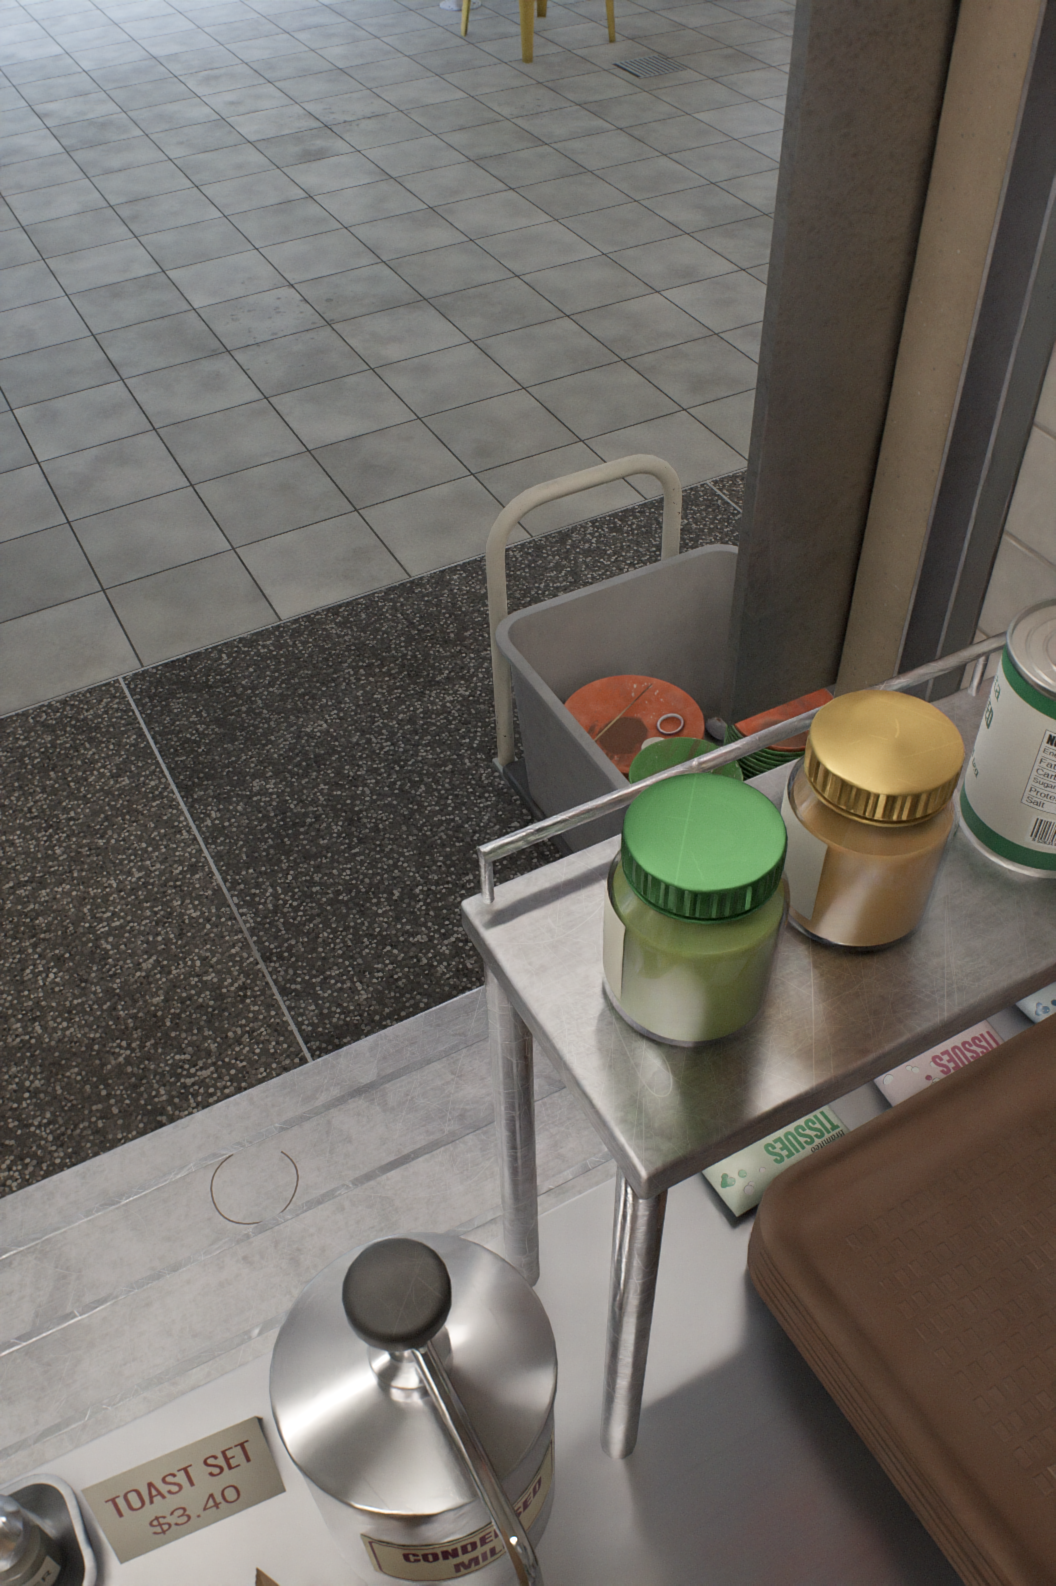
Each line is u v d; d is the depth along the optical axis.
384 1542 0.629
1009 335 1.038
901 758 0.518
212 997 2.114
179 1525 0.744
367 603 2.814
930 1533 0.722
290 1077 1.033
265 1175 0.975
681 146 4.607
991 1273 0.789
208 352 3.612
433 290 3.844
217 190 4.419
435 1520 0.593
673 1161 0.505
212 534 3.005
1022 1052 0.879
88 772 2.476
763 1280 0.813
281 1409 0.620
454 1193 0.962
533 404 3.375
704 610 2.234
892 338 1.103
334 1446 0.606
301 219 4.228
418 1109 1.011
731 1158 0.888
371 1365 0.613
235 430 3.320
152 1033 2.068
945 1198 0.824
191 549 2.966
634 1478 0.767
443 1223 0.946
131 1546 0.736
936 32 0.927
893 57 0.923
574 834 2.108
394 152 4.620
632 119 4.804
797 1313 0.779
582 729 1.872
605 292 3.812
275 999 2.109
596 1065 0.535
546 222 4.167
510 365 3.520
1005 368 1.061
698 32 5.536
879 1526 0.745
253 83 5.190
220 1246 0.935
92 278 3.965
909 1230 0.810
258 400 3.421
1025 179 0.939
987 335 1.026
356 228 4.167
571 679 2.181
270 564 2.919
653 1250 0.577
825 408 1.118
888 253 1.040
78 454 3.260
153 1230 0.946
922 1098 0.854
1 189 4.492
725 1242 0.869
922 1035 0.543
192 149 4.696
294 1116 1.007
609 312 3.724
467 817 2.377
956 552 1.189
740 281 3.848
